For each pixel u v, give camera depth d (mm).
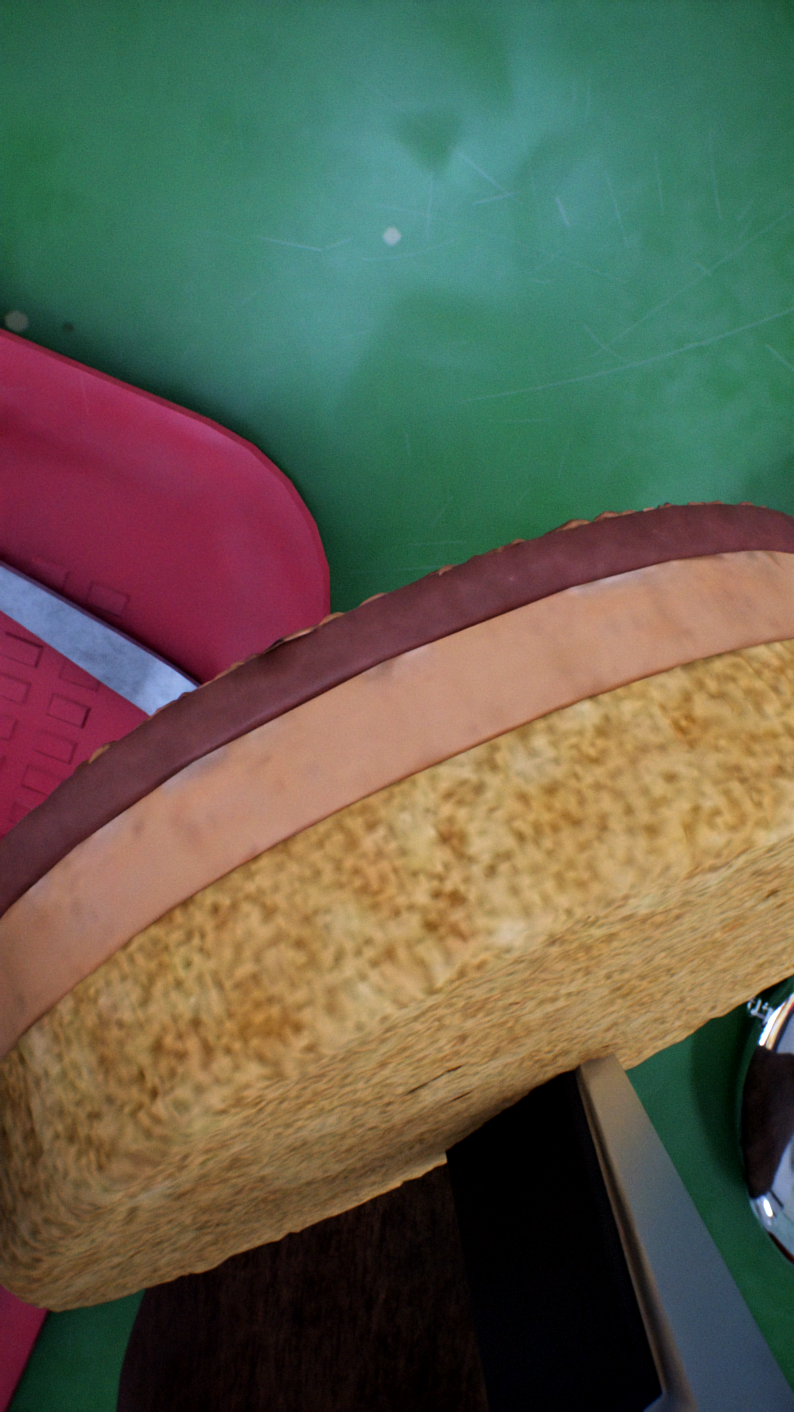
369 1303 332
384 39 345
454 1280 339
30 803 407
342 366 369
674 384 366
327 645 87
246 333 368
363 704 85
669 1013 130
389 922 80
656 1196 123
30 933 91
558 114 348
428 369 368
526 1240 125
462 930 79
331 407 373
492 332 364
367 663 86
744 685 88
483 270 360
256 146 354
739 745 86
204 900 84
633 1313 113
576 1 341
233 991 82
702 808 83
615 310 361
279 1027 80
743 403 367
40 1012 90
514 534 380
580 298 361
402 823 82
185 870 85
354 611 87
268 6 345
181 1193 97
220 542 378
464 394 370
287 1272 344
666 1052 427
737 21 340
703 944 107
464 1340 327
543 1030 107
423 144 352
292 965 81
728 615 91
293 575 363
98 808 88
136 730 88
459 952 80
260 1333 333
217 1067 81
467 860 81
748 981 134
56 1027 88
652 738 84
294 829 83
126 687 387
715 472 372
